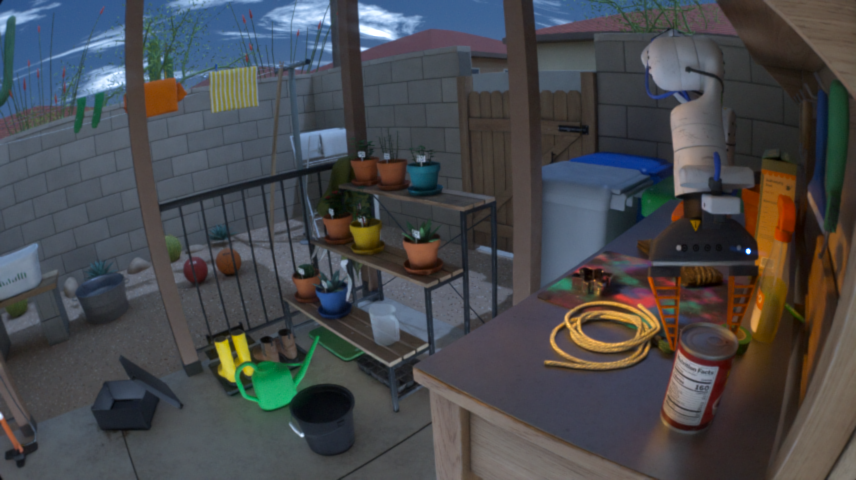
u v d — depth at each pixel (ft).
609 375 1.782
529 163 5.621
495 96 10.001
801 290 2.568
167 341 7.733
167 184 12.580
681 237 1.423
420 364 2.014
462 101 10.685
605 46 7.753
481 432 1.913
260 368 6.042
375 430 5.495
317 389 5.462
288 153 15.607
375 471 4.762
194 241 13.639
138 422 5.059
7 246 8.510
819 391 0.742
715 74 1.325
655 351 1.896
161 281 6.070
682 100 2.592
